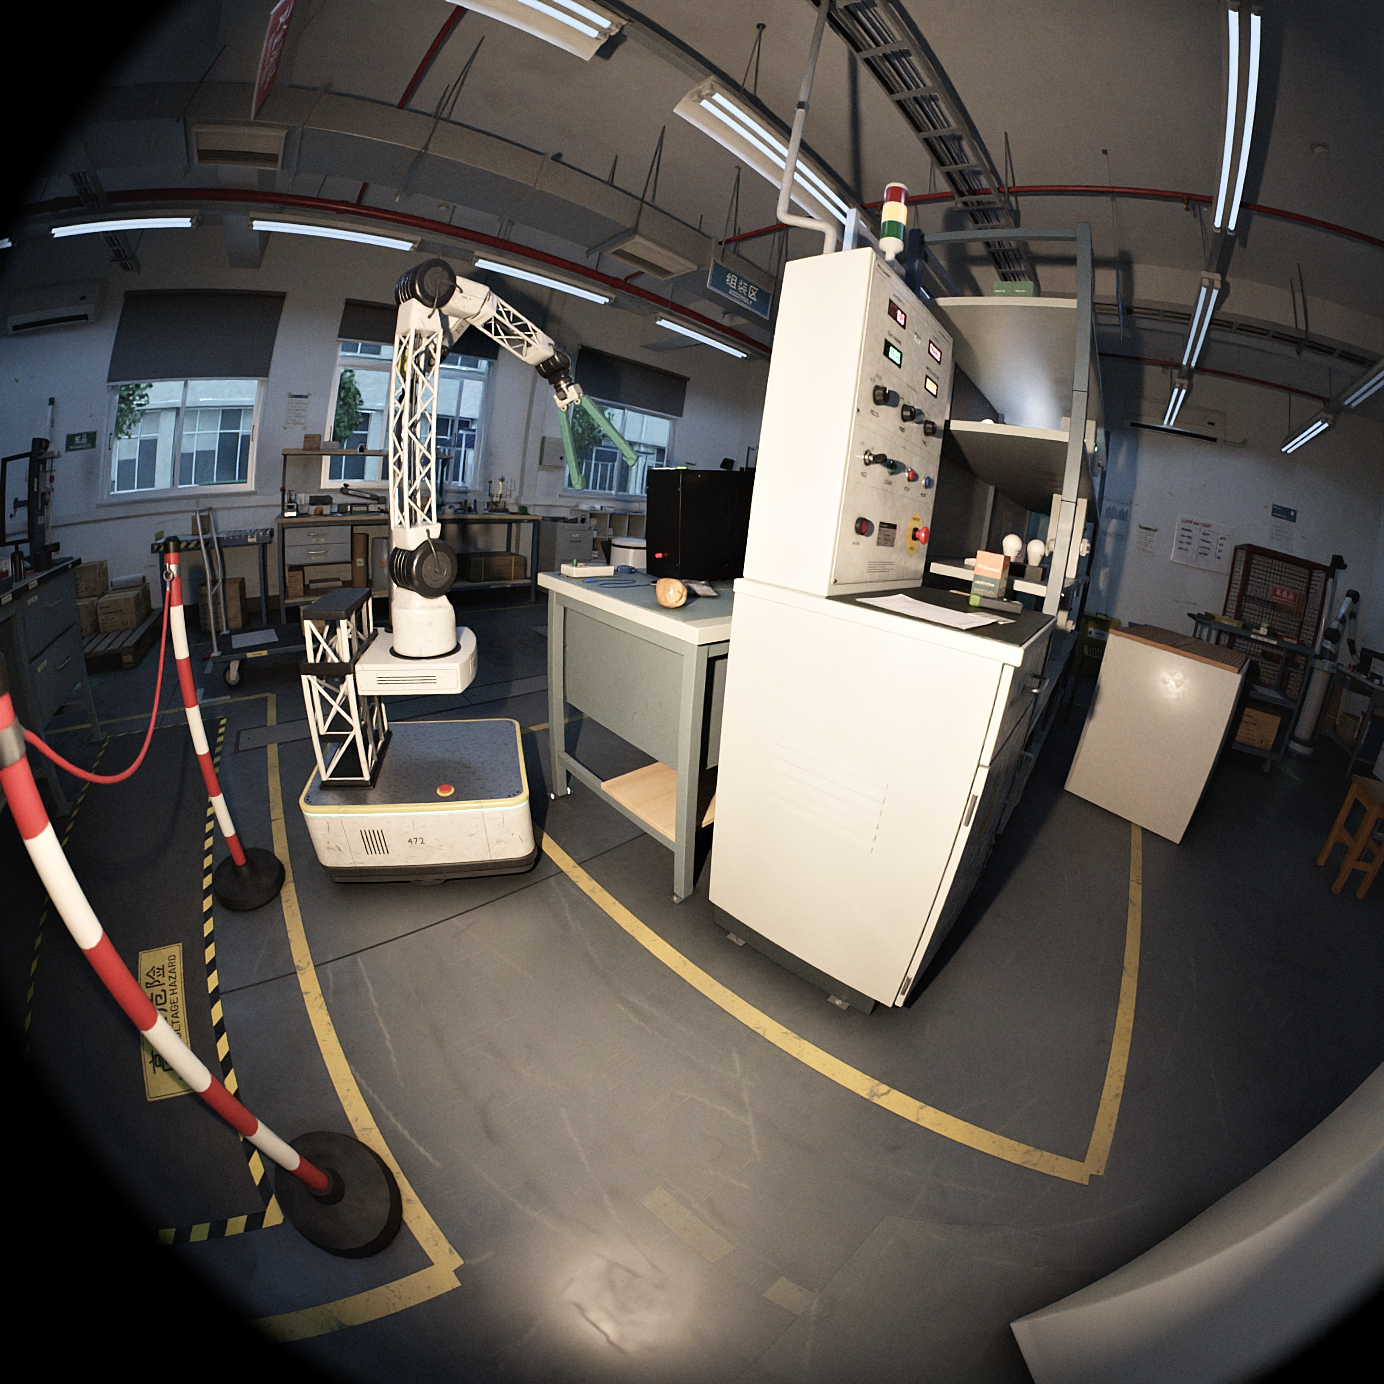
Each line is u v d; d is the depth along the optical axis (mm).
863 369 827
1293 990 743
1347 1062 407
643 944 1057
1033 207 2208
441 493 3845
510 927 993
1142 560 4312
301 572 2567
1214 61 606
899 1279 316
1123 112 1165
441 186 1368
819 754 915
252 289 1791
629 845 1434
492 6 505
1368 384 1440
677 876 1240
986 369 1700
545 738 1985
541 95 1447
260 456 2384
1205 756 1566
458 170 1286
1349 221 897
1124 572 4437
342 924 774
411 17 591
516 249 2608
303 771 1243
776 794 984
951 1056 809
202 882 593
